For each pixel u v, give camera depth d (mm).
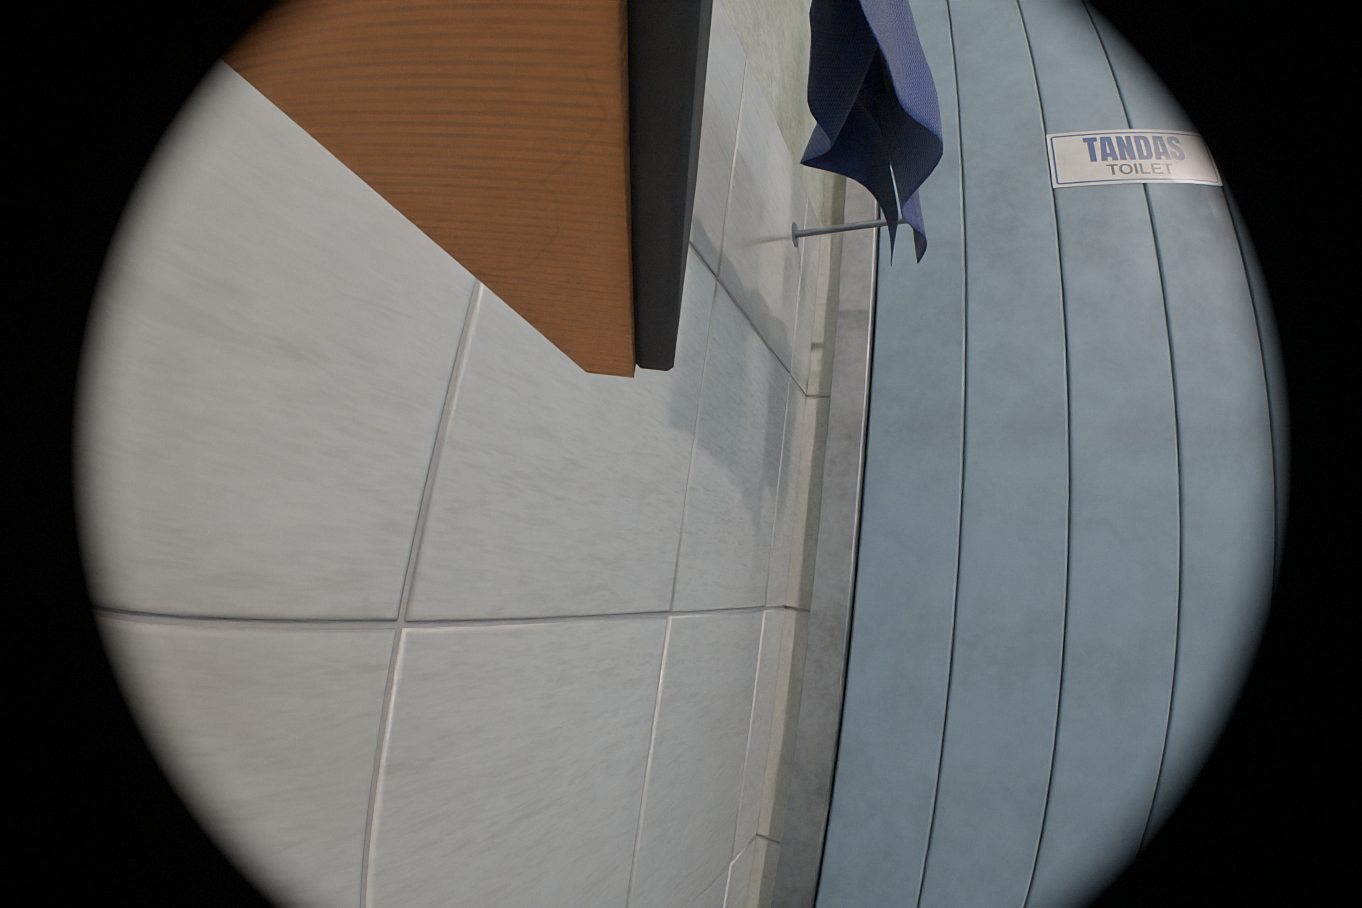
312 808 149
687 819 391
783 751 555
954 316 566
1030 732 443
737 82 429
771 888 522
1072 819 406
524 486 233
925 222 606
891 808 479
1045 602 465
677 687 368
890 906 454
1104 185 517
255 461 138
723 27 402
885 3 262
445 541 197
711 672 419
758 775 537
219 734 126
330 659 158
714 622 420
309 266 148
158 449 116
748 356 466
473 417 207
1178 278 465
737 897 503
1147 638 417
